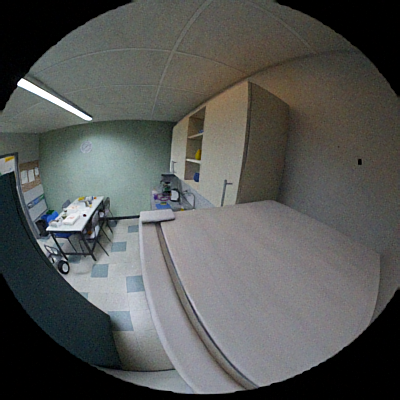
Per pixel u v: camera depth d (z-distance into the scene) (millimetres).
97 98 918
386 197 151
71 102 735
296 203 594
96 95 836
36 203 1312
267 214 448
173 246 259
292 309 105
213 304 134
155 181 2983
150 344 500
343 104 244
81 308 374
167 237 287
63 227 1148
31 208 1118
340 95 233
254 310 119
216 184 710
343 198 357
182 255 235
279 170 638
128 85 829
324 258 200
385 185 155
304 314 87
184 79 850
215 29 222
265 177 604
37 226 1173
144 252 231
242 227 355
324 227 343
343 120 282
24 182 892
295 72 378
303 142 513
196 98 1319
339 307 63
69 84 396
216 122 650
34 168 1213
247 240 296
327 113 343
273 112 490
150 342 528
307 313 86
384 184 160
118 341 393
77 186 2145
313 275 162
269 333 74
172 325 96
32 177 1167
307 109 432
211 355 53
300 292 133
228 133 569
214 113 657
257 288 160
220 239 297
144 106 1533
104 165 2330
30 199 1107
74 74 309
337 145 351
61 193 1955
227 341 72
